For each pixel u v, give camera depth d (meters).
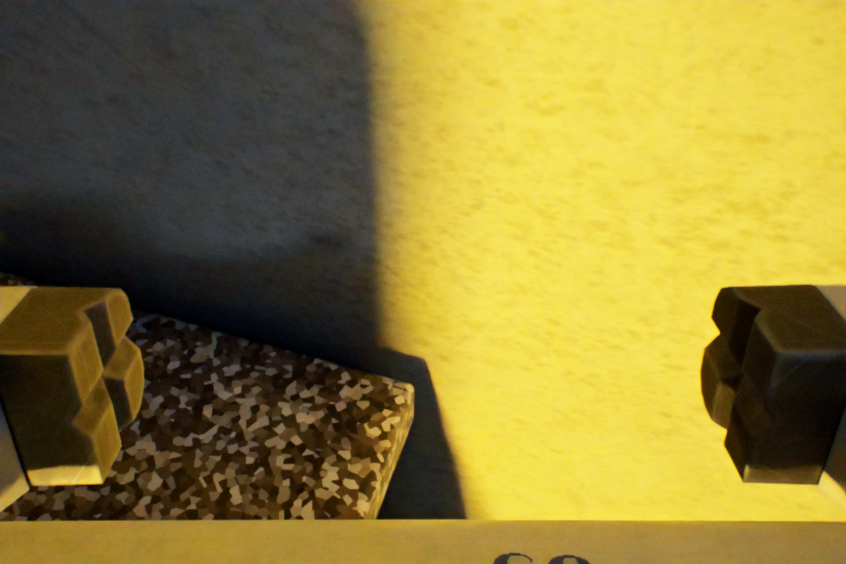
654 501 0.412
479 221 0.305
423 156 0.290
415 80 0.267
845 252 0.264
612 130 0.257
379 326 0.375
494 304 0.337
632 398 0.355
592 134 0.260
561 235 0.297
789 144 0.242
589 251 0.298
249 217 0.346
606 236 0.290
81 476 0.090
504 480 0.445
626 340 0.328
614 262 0.299
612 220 0.284
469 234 0.312
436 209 0.307
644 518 0.427
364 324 0.378
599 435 0.384
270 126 0.303
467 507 0.483
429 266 0.333
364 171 0.304
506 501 0.462
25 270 0.440
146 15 0.283
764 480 0.090
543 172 0.278
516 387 0.376
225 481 0.336
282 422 0.355
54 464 0.089
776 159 0.247
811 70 0.223
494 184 0.289
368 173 0.305
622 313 0.317
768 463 0.088
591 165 0.270
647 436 0.372
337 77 0.276
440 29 0.250
